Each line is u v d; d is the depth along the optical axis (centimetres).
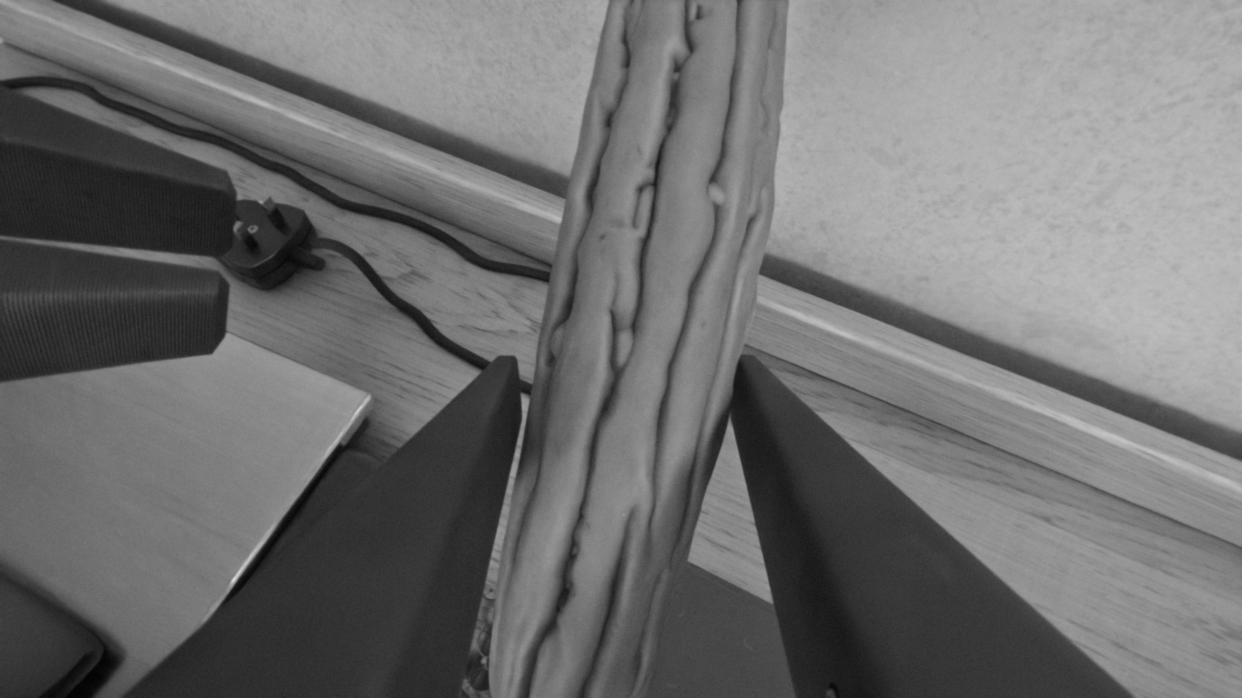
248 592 7.0
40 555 28.5
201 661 6.1
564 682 11.4
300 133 42.9
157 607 27.7
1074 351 34.5
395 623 6.7
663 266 10.8
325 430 32.1
